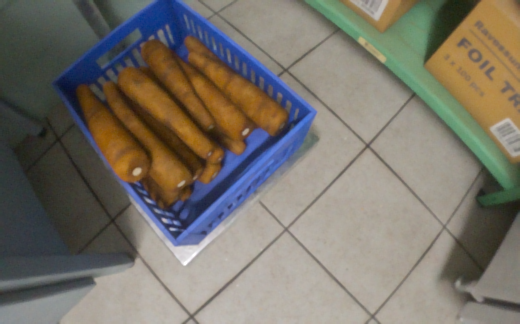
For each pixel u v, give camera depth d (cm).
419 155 69.0
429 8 65.1
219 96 49.3
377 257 62.5
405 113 71.9
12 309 24.9
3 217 34.3
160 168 41.8
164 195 45.6
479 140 55.4
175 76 49.3
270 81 46.6
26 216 40.2
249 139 59.4
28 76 56.9
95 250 61.8
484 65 45.8
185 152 47.7
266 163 43.4
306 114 45.6
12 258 26.7
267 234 63.7
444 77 56.5
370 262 62.2
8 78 52.6
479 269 61.5
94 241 62.3
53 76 63.1
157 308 58.9
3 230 32.5
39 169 66.5
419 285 60.7
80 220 63.4
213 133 55.8
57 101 70.1
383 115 71.6
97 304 58.5
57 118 70.2
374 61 75.9
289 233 63.8
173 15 55.7
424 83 58.6
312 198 65.8
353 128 70.4
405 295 60.2
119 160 37.9
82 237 62.4
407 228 64.2
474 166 68.5
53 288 32.6
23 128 60.6
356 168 67.8
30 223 40.0
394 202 65.8
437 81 58.9
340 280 61.2
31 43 51.6
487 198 62.4
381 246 63.1
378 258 62.4
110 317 57.9
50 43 55.6
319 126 70.4
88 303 58.5
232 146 55.7
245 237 63.4
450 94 58.2
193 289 60.3
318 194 66.1
